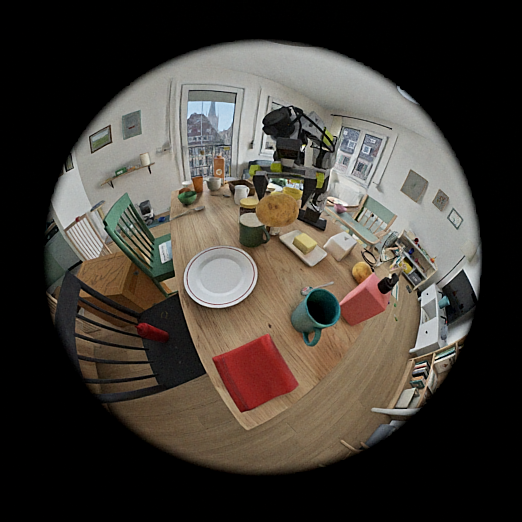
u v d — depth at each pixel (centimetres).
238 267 36.5
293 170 22.6
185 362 36.4
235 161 193.2
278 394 16.2
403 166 108.1
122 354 47.9
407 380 38.9
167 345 38.9
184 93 63.1
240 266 36.7
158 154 115.5
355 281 39.3
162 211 181.8
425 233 114.8
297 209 23.9
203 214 54.7
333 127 168.2
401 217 151.8
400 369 55.9
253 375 19.1
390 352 73.0
